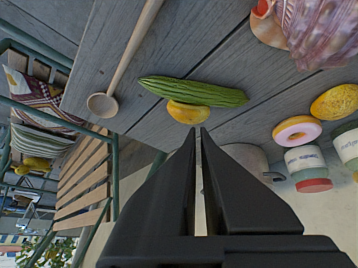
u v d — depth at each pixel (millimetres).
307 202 460
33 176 1537
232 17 199
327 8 127
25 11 822
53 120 561
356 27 128
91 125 959
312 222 436
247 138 424
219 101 271
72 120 775
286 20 156
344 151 348
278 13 160
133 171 1491
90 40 226
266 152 487
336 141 369
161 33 216
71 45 957
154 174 65
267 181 401
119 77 250
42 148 999
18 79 608
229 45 227
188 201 57
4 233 4915
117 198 610
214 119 364
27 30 895
